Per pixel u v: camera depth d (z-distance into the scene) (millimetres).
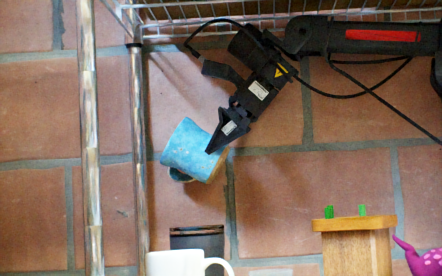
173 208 1525
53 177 1532
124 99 1547
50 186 1531
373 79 1546
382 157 1531
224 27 1561
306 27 1405
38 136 1541
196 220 1522
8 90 1551
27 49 1559
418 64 1548
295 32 1406
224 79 1439
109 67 1554
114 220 1524
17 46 1560
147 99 1548
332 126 1538
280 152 1536
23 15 1566
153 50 1559
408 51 1399
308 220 1520
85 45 1100
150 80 1551
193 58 1554
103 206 1527
